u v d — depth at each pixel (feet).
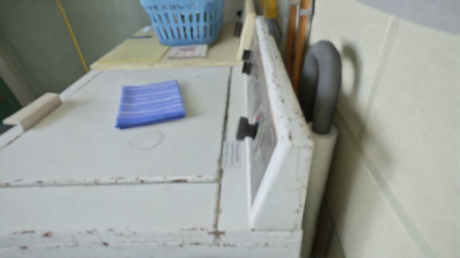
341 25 1.427
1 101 8.043
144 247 1.323
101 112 2.242
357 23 1.230
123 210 1.356
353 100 1.282
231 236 1.236
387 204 1.008
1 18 7.528
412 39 0.846
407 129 0.873
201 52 3.453
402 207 0.915
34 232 1.294
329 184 1.682
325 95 1.219
